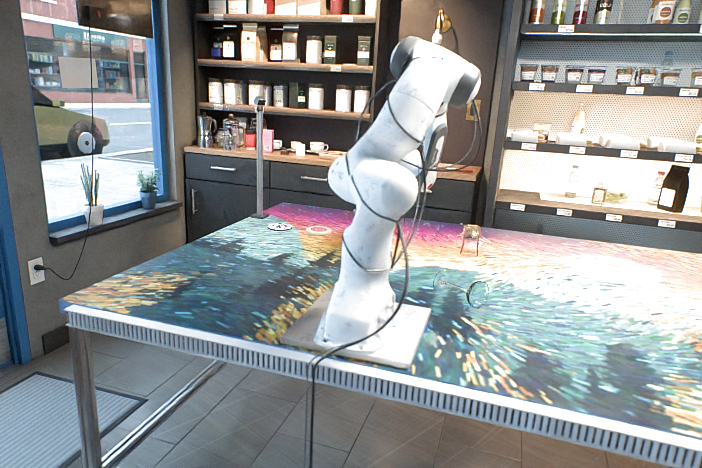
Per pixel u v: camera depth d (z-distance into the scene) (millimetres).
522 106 2687
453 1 2761
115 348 2464
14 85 2071
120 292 1307
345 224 2096
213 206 3146
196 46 3070
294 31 2898
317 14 2880
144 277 1414
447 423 2032
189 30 3059
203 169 3101
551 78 2289
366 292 1080
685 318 1338
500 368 1036
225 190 3088
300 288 1394
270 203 3009
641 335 1223
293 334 1095
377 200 986
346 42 3004
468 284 1493
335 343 1047
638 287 1547
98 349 2448
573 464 1845
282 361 1047
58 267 2390
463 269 1622
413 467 1783
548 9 2538
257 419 1992
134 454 1777
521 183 2785
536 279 1567
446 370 1016
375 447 1872
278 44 3031
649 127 2525
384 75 2927
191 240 3266
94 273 2604
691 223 2188
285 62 2943
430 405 971
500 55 2764
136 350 2456
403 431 1968
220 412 2023
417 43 1137
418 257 1718
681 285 1586
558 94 2640
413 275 1543
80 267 2513
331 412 2060
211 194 3128
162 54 2933
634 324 1283
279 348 1073
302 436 1910
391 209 988
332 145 3194
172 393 2131
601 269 1697
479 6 2726
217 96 3150
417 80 1039
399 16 2870
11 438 1820
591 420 889
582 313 1331
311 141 3234
